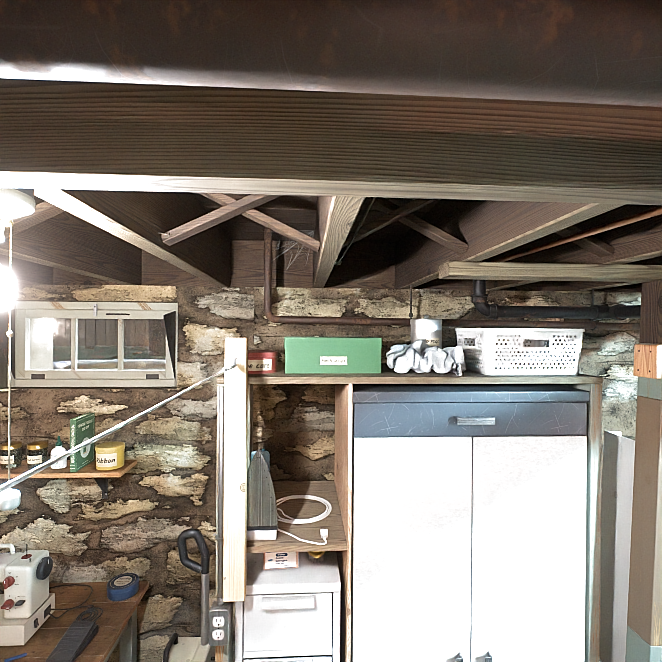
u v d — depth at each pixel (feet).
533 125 0.985
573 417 4.327
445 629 4.246
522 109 0.983
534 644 4.302
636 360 4.118
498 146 0.980
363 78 0.554
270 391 6.185
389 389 4.354
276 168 0.949
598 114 0.995
